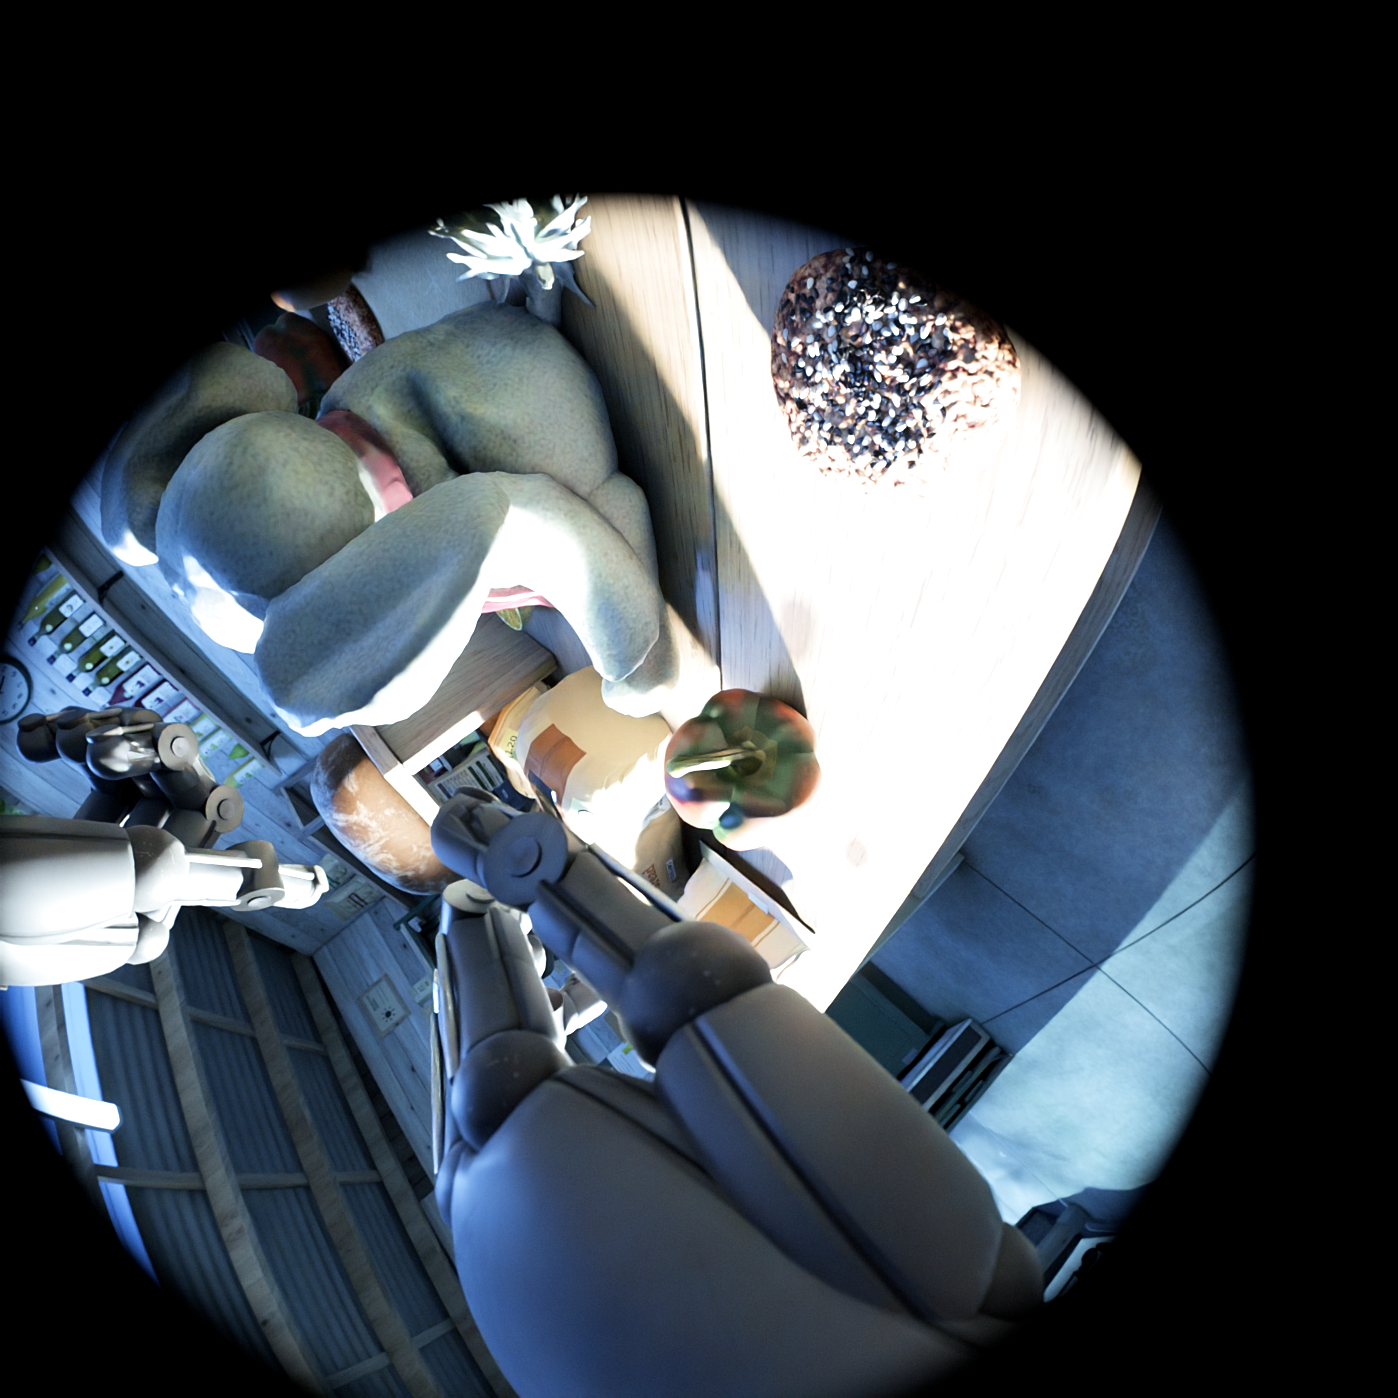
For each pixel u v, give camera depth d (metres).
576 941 0.068
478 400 0.199
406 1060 3.190
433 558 0.158
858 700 0.232
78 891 0.093
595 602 0.231
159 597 1.872
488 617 0.561
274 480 0.163
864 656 0.212
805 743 0.254
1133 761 0.905
